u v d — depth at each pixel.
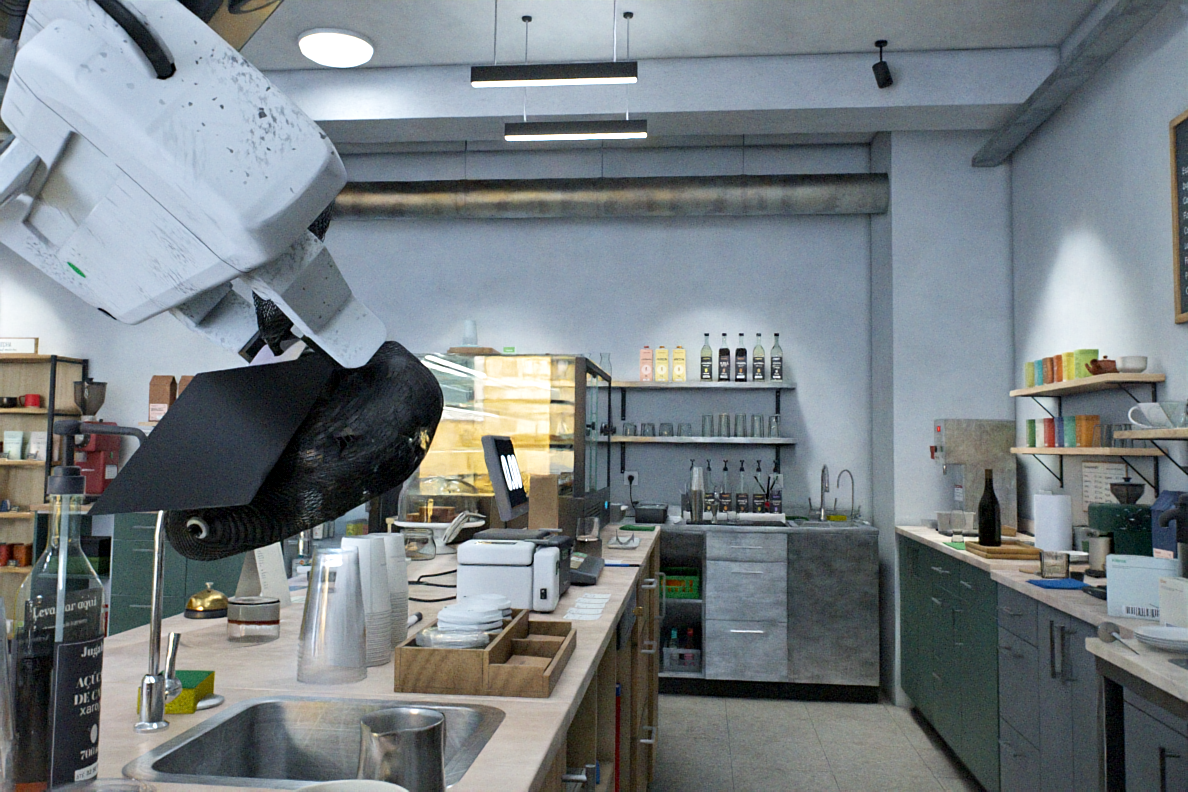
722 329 6.130
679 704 5.190
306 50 4.640
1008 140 4.875
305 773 1.260
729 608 5.339
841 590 5.279
